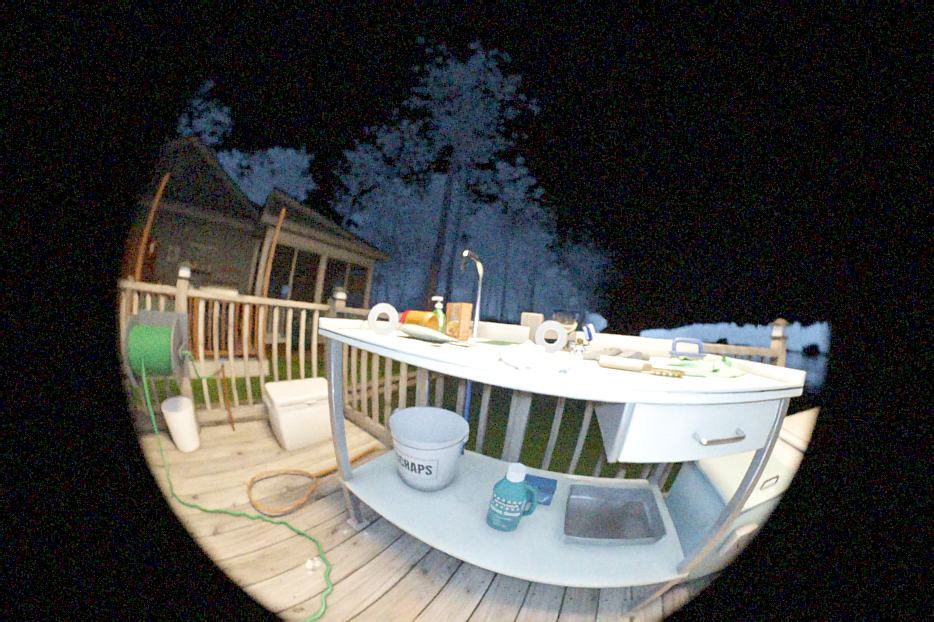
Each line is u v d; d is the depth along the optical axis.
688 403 0.189
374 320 0.611
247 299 0.910
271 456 0.717
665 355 0.618
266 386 0.939
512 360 0.334
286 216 3.500
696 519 0.203
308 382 1.249
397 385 4.036
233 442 0.604
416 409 0.841
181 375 0.348
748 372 0.225
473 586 0.337
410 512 0.488
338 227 4.981
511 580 0.363
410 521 0.447
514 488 0.454
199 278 2.226
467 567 0.435
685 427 0.197
